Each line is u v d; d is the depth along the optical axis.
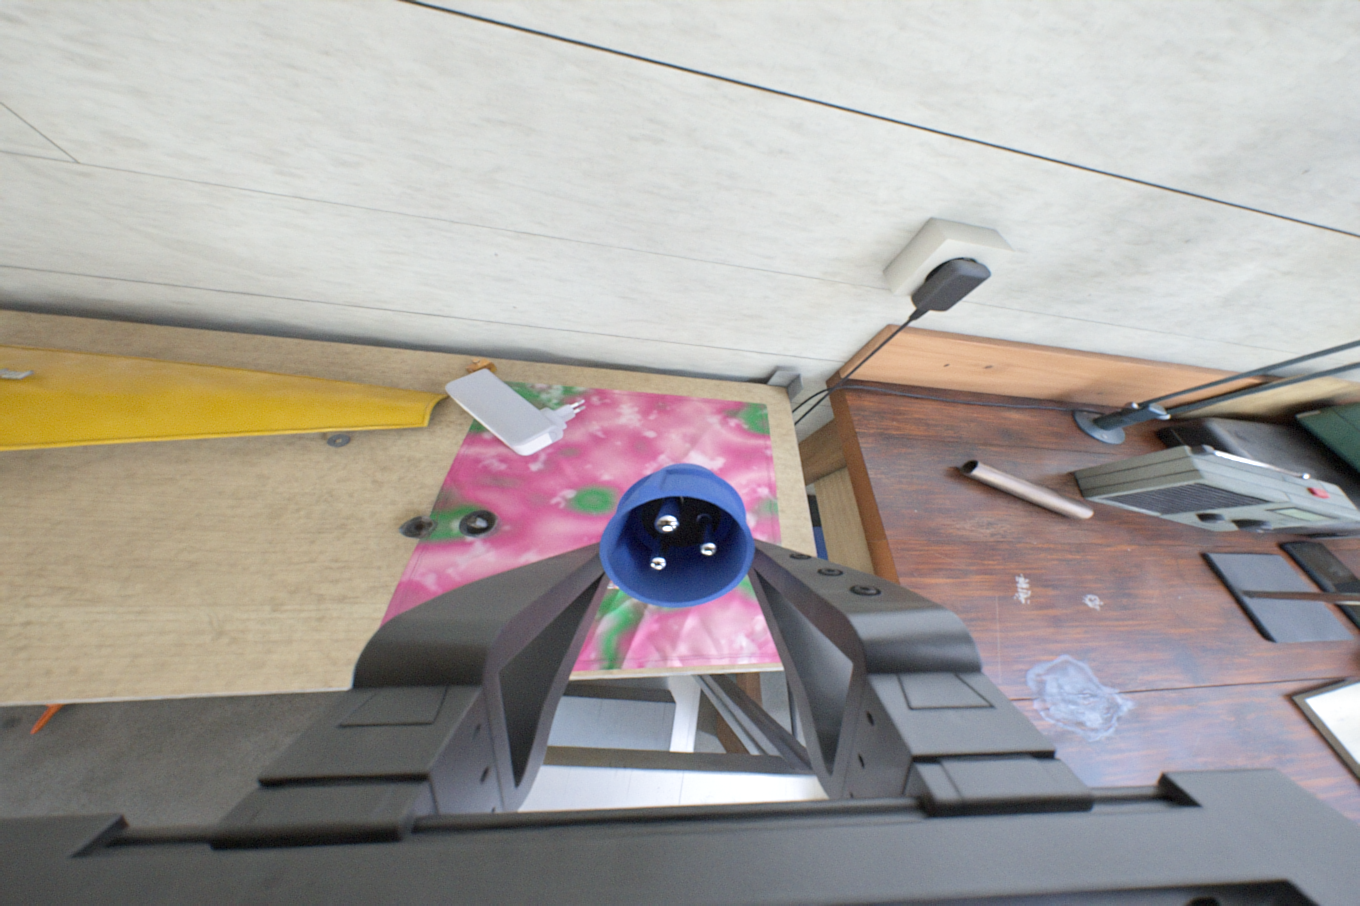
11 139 0.254
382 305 0.409
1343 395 0.540
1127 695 0.345
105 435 0.310
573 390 0.470
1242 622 0.417
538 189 0.286
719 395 0.513
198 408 0.331
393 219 0.310
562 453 0.418
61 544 0.292
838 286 0.381
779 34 0.203
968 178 0.277
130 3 0.193
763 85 0.224
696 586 0.113
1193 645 0.388
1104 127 0.245
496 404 0.392
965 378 0.526
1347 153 0.260
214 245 0.335
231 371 0.366
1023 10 0.194
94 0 0.192
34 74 0.220
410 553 0.334
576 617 0.098
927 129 0.250
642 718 0.740
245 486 0.340
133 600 0.282
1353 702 0.376
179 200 0.295
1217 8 0.194
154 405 0.322
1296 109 0.235
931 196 0.290
